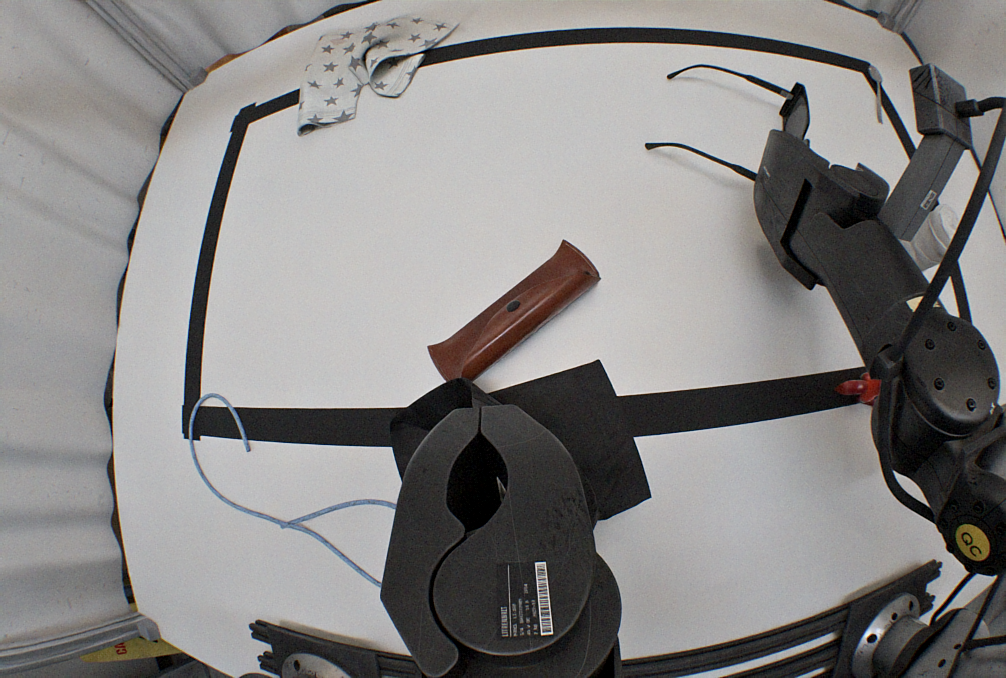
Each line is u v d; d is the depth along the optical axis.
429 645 0.083
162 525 0.377
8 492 0.207
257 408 0.383
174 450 0.392
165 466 0.391
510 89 0.413
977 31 0.165
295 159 0.441
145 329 0.437
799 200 0.227
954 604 0.201
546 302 0.319
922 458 0.122
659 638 0.285
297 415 0.374
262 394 0.385
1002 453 0.075
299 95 0.469
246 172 0.454
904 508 0.260
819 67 0.369
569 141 0.389
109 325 0.437
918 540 0.246
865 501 0.274
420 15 0.465
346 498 0.352
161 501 0.383
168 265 0.450
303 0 0.470
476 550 0.110
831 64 0.367
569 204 0.375
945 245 0.226
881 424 0.142
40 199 0.288
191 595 0.353
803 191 0.221
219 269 0.428
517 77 0.416
